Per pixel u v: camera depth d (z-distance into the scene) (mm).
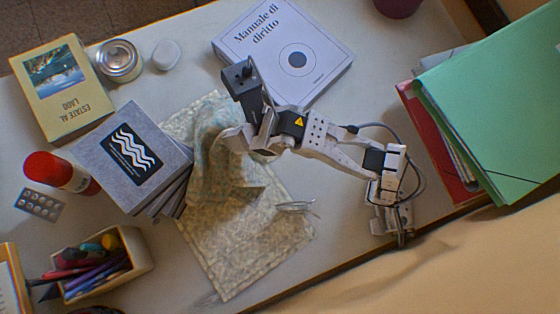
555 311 205
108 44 749
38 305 661
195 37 795
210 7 813
